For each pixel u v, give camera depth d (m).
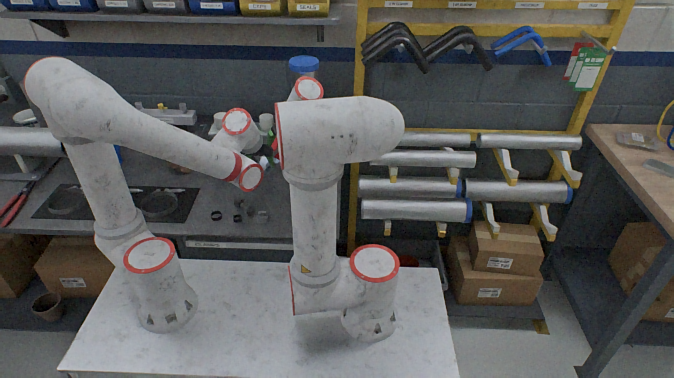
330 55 1.776
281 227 1.369
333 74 1.826
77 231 1.364
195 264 1.283
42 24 1.638
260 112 1.954
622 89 1.809
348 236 2.324
